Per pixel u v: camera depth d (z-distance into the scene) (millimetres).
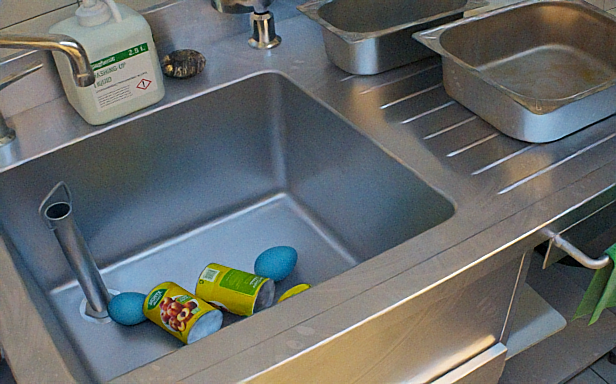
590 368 1678
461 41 1083
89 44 980
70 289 1210
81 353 1100
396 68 1154
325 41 1136
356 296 790
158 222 1249
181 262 1252
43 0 1050
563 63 1142
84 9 989
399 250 849
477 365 1044
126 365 1088
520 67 1136
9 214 1067
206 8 1200
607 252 896
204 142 1196
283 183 1346
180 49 1180
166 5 1156
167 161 1179
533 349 1533
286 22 1297
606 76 1108
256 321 781
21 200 1066
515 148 982
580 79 1103
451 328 948
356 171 1093
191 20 1199
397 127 1032
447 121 1037
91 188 1127
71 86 1044
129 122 1092
